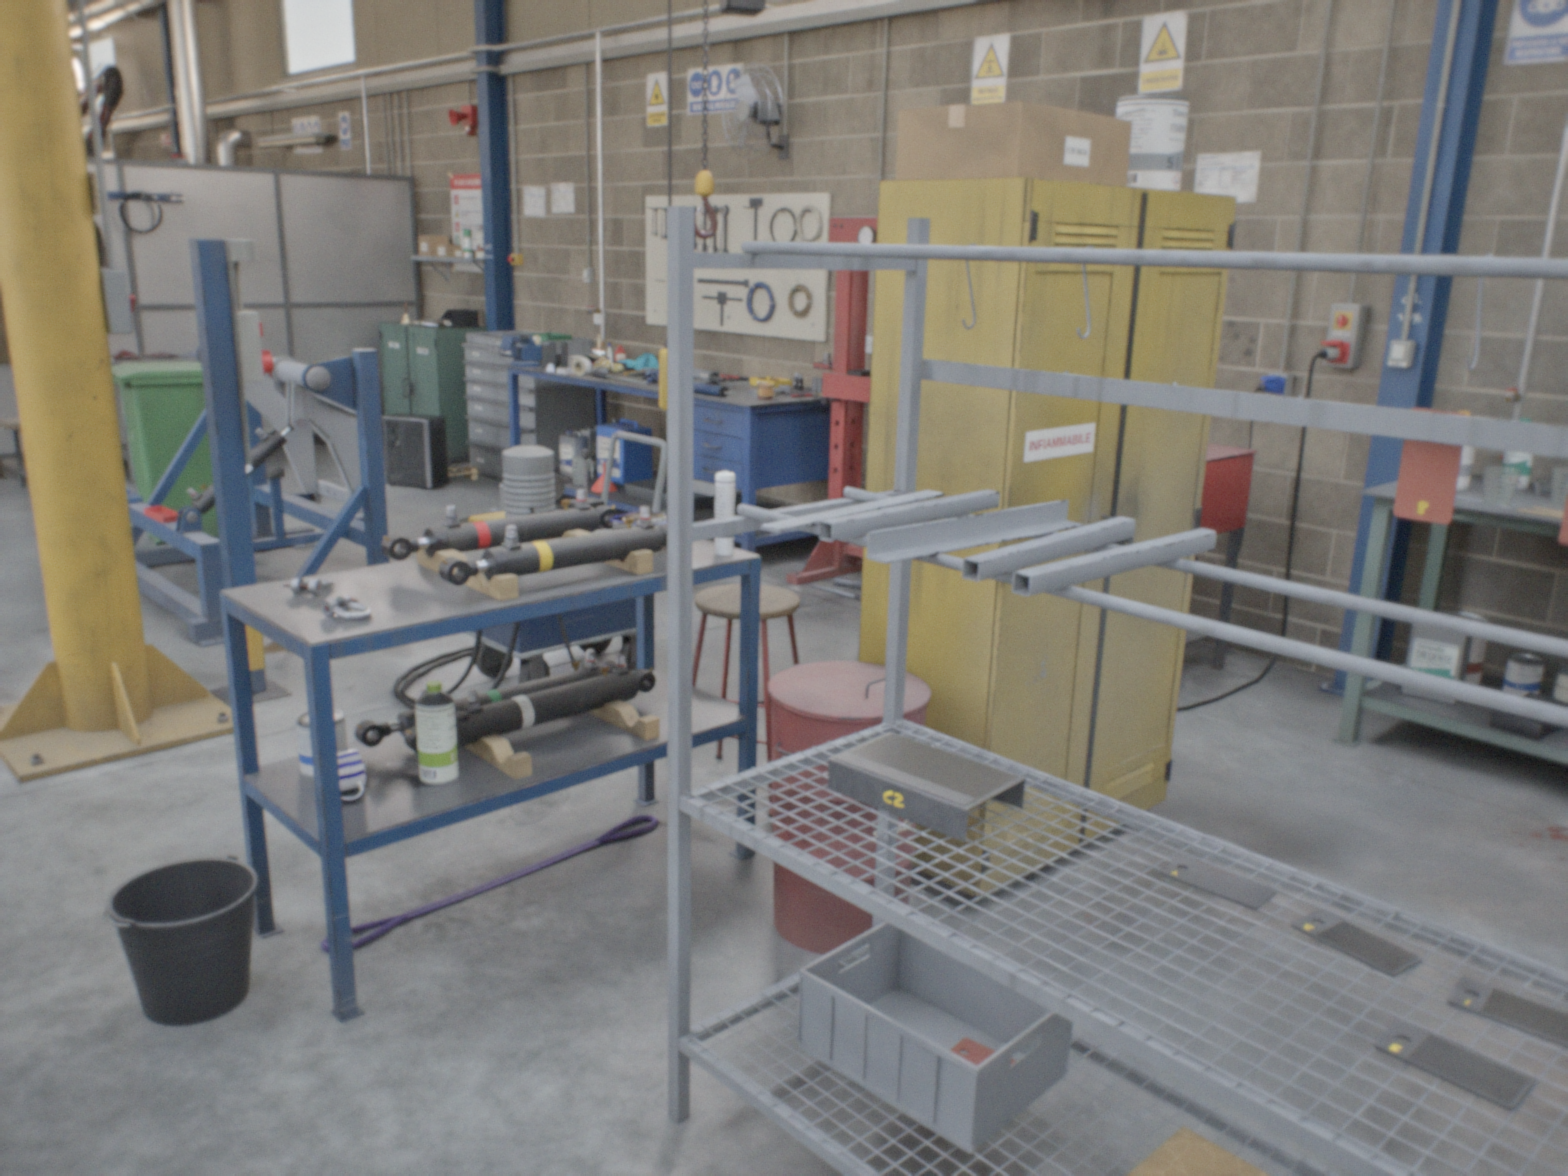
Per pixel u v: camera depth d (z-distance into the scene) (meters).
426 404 9.305
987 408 2.880
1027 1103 2.174
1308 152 4.762
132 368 6.505
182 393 6.521
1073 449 3.020
